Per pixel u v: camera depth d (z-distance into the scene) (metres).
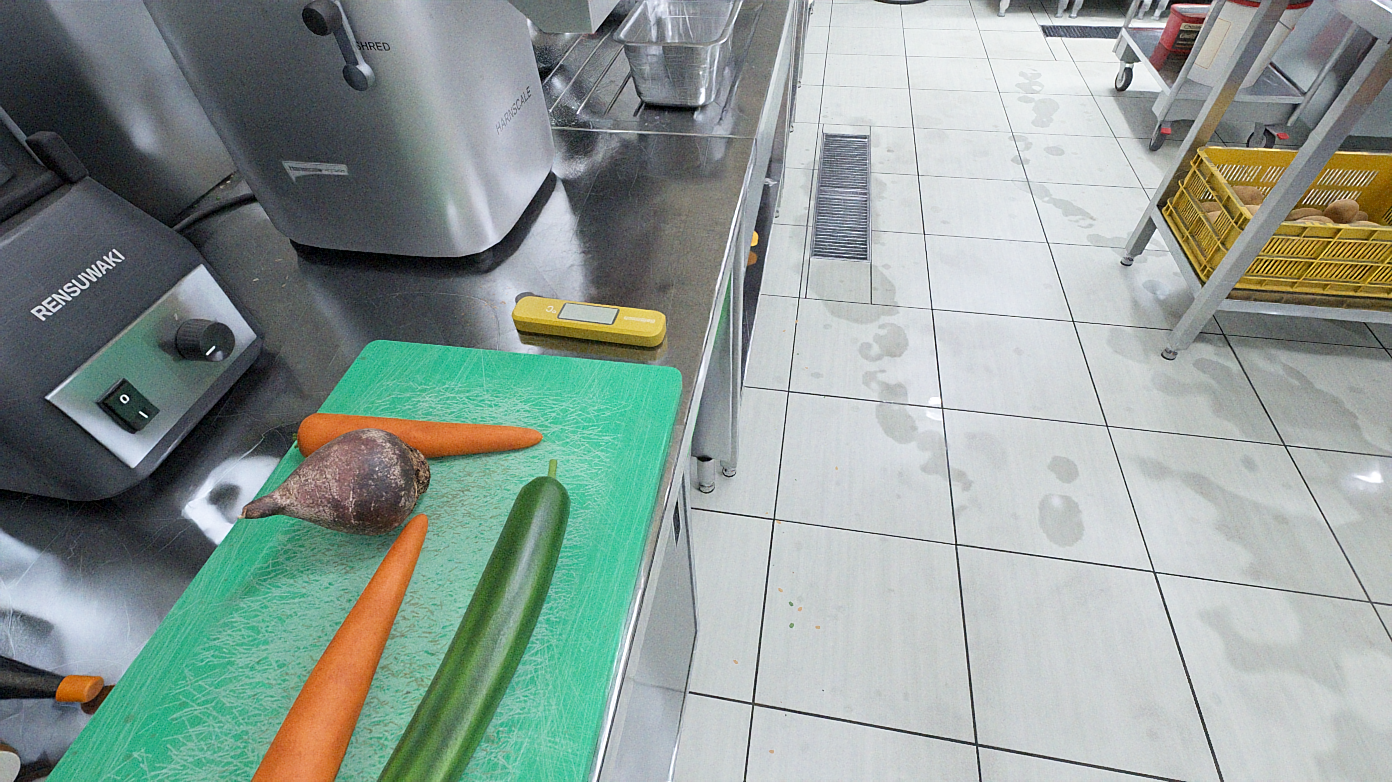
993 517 1.425
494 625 0.365
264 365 0.595
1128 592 1.298
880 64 3.157
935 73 3.061
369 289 0.668
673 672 0.870
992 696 1.174
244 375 0.587
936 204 2.290
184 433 0.521
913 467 1.524
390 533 0.451
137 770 0.355
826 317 1.899
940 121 2.723
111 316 0.458
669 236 0.714
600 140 0.876
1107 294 1.924
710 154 0.838
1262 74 2.416
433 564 0.434
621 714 0.399
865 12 3.671
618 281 0.662
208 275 0.522
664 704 0.816
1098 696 1.168
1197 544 1.364
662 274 0.667
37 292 0.422
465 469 0.486
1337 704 1.144
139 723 0.371
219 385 0.545
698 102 0.924
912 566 1.353
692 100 0.922
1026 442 1.562
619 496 0.465
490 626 0.364
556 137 0.887
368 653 0.375
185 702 0.378
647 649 0.652
